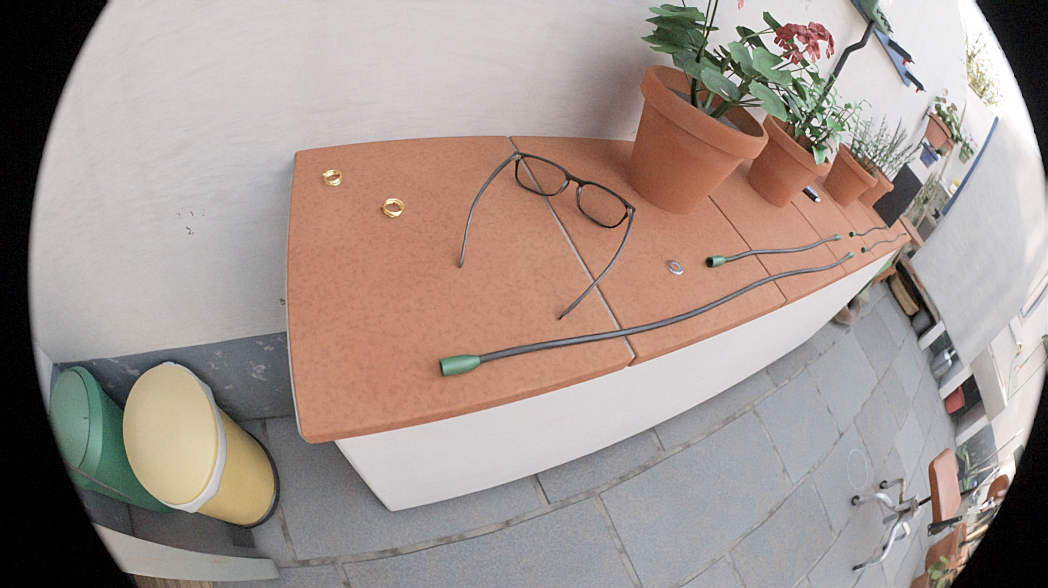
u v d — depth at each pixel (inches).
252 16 9.39
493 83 17.55
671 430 47.00
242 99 12.04
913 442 56.46
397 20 13.01
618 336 13.76
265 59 11.30
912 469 50.78
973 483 48.84
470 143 19.00
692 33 14.16
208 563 11.94
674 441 46.04
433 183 16.38
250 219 16.98
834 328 72.15
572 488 39.28
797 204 27.37
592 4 15.48
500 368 11.92
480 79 17.10
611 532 36.81
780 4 17.52
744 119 18.38
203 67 9.61
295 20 10.72
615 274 15.86
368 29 12.76
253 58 10.92
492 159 18.58
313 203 13.86
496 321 12.96
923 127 44.53
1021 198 21.59
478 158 18.34
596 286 15.33
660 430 46.65
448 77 16.35
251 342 24.10
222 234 16.55
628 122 22.67
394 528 31.36
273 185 16.31
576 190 16.97
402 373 10.89
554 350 12.86
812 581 33.25
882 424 57.48
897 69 25.94
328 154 15.88
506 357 12.22
